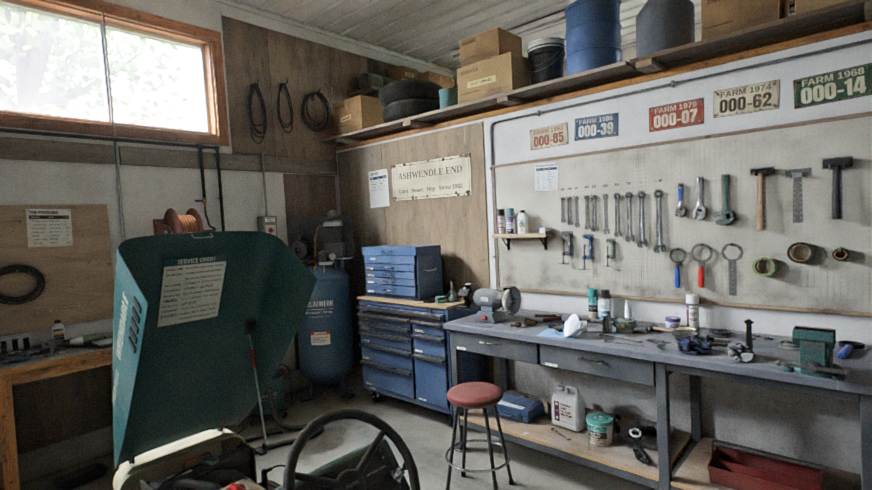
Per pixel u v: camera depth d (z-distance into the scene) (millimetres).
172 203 3949
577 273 3355
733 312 2763
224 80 4268
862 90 2339
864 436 1914
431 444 3468
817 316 2514
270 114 4579
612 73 3038
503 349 3023
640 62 2811
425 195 4287
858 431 2444
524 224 3515
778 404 2655
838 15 2311
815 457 2567
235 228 4335
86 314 3509
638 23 2948
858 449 2450
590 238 3245
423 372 3777
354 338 5140
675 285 2900
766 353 2305
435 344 3667
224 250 1680
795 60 2500
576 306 3405
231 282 1762
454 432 2736
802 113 2495
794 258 2505
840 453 2498
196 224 3716
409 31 5195
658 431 2434
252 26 4452
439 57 6038
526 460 3178
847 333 2442
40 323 3321
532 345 2878
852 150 2361
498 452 3303
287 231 4710
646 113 2998
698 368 2293
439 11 4739
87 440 3513
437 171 4171
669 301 2958
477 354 3858
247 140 4410
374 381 4193
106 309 3598
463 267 4060
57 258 3388
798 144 2495
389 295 4122
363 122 4572
